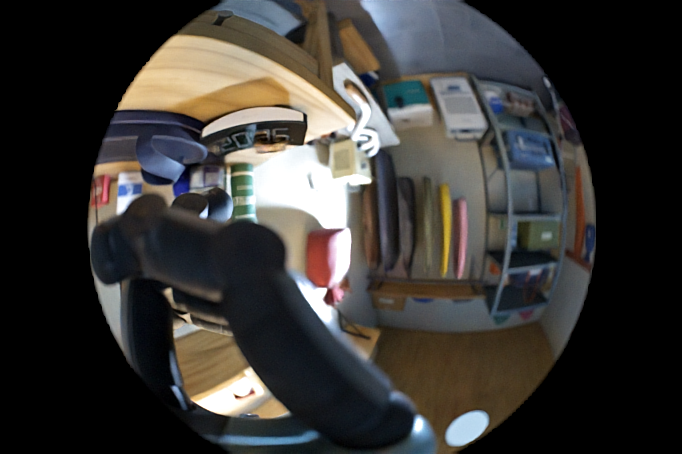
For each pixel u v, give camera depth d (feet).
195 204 0.208
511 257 2.622
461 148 3.441
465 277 3.833
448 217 2.774
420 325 4.716
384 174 3.177
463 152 3.435
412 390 2.282
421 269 4.589
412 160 4.302
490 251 3.328
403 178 3.073
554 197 1.545
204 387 0.307
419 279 4.597
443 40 0.971
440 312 4.312
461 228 2.750
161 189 0.695
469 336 3.466
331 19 0.782
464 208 2.635
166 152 0.354
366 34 1.316
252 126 0.505
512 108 1.502
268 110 0.501
